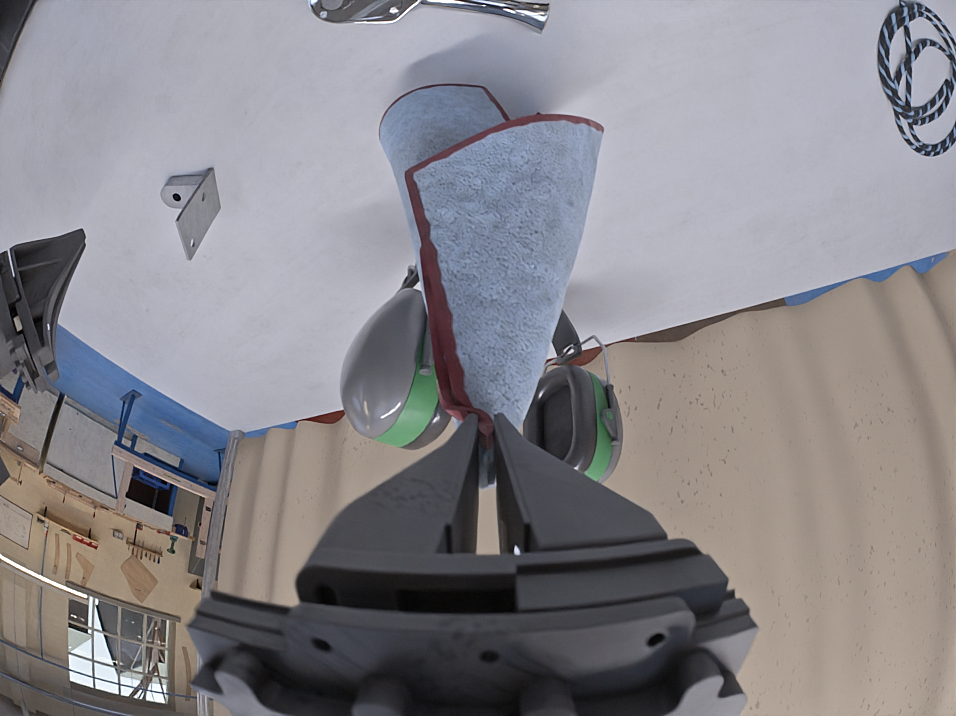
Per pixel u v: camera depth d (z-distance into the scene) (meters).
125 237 0.388
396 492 0.080
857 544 0.299
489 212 0.165
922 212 0.286
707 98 0.266
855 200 0.310
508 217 0.164
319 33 0.237
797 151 0.285
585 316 0.510
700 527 0.414
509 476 0.089
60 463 2.833
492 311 0.154
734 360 0.471
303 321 0.531
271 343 0.574
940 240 0.307
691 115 0.282
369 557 0.057
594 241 0.411
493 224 0.164
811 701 0.232
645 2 0.208
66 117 0.233
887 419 0.325
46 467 2.644
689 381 0.508
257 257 0.433
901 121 0.209
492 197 0.167
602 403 0.369
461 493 0.083
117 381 2.733
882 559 0.268
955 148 0.190
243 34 0.225
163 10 0.185
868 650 0.225
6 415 1.715
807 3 0.162
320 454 0.763
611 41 0.240
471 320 0.154
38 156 0.256
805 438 0.387
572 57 0.256
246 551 0.715
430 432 0.283
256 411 0.769
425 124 0.222
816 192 0.317
